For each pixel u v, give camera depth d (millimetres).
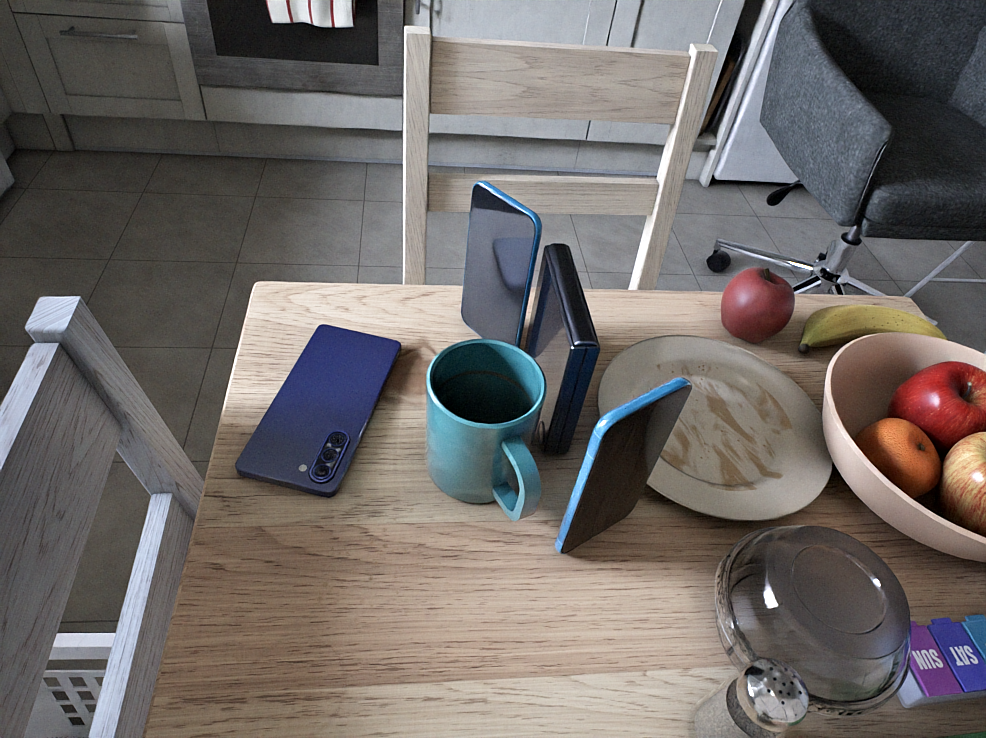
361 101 2018
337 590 431
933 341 562
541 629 427
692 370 596
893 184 1277
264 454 488
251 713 376
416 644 412
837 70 1300
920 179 1293
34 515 380
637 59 880
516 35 1922
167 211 1935
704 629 438
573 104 906
